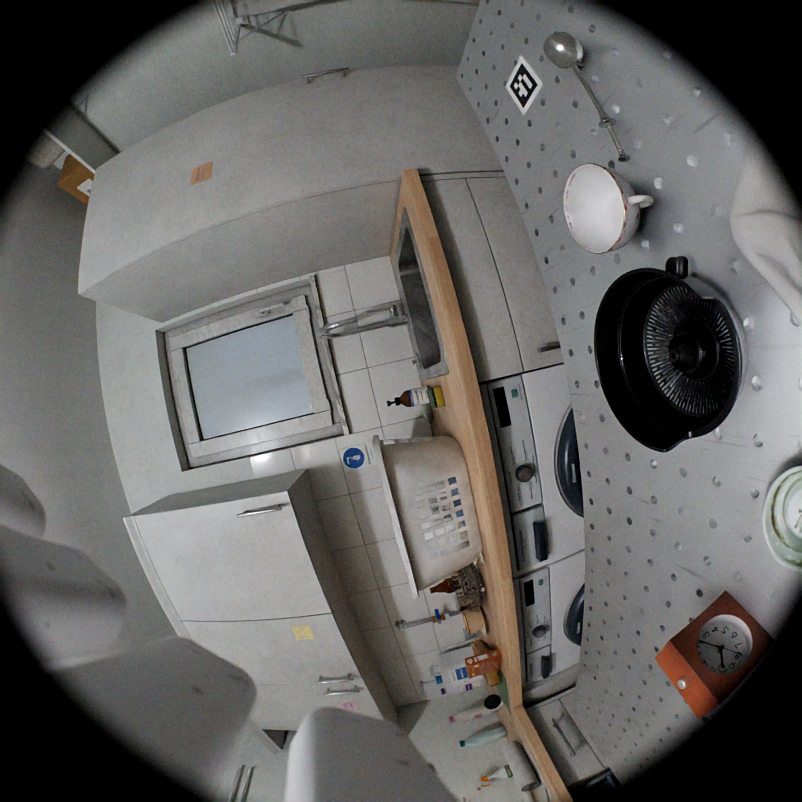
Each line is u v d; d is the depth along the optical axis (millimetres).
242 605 1008
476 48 339
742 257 143
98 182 682
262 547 1012
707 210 160
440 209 788
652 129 170
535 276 811
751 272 139
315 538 1167
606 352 295
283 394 1419
